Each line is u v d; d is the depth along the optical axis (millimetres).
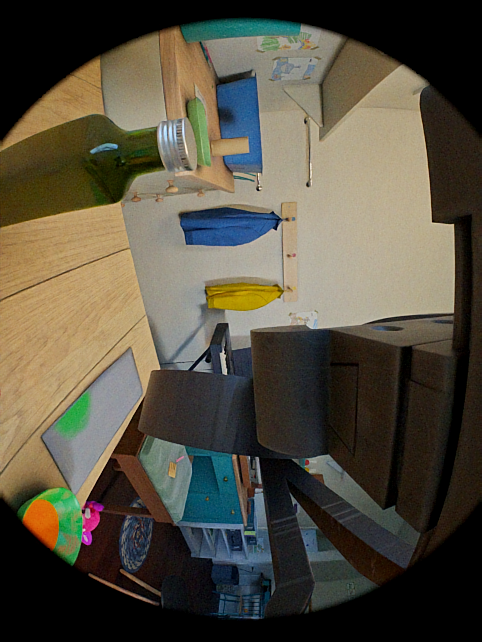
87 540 942
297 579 64
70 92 286
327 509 87
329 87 879
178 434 87
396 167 1380
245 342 1908
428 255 1569
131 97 405
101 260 379
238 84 789
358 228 1538
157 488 1062
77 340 320
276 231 1577
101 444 345
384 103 1180
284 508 89
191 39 416
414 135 1298
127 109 414
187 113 443
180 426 87
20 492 205
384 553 68
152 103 409
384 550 69
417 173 1382
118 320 419
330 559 3334
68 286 307
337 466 2318
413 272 1621
